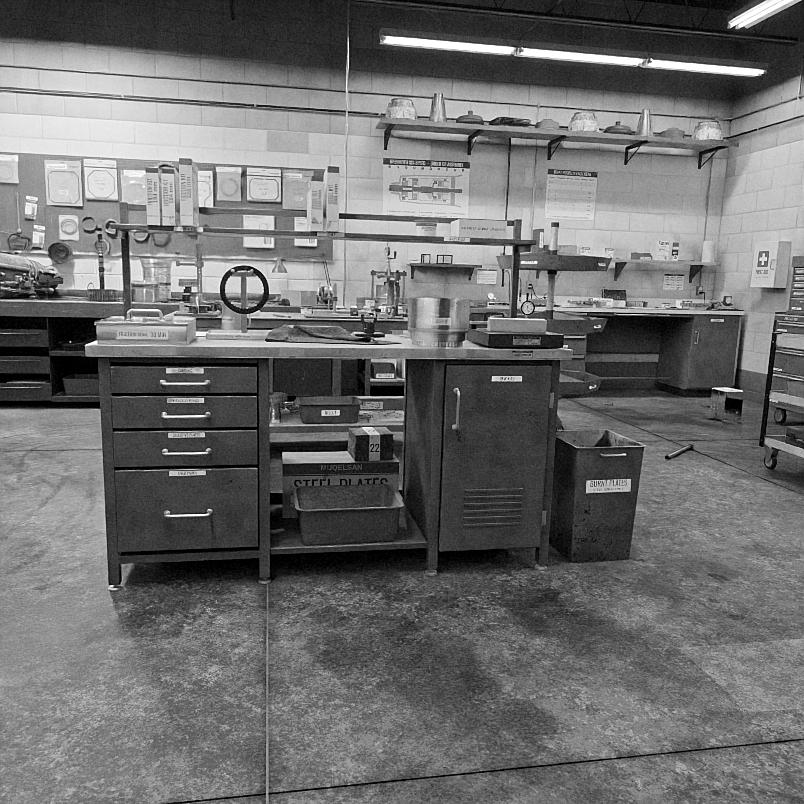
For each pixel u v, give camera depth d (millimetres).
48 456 4437
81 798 1565
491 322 2767
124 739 1767
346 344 2678
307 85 6869
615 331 7829
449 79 7096
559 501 3046
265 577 2684
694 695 2025
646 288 7862
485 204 7378
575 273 7683
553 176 7451
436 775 1668
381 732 1821
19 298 6142
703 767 1722
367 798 1589
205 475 2560
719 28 7496
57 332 6117
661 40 7412
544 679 2086
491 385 2694
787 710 1965
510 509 2794
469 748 1768
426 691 2009
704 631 2404
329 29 6816
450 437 2701
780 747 1805
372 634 2323
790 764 1741
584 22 6326
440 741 1792
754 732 1863
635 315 7225
